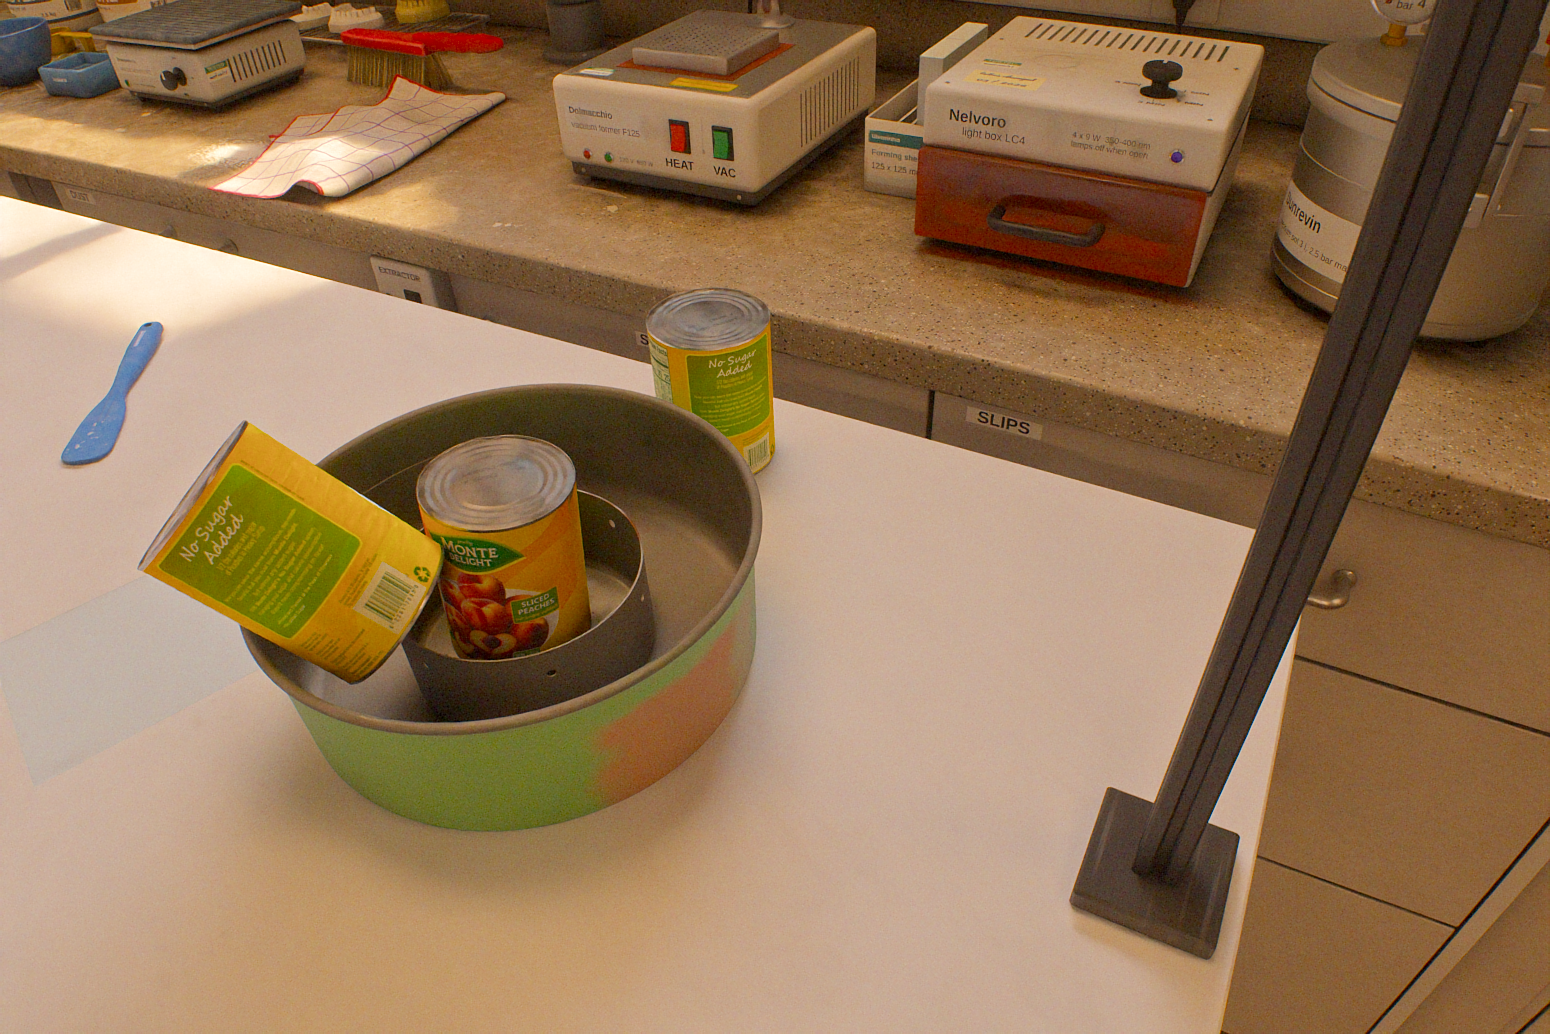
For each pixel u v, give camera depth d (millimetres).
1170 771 377
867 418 833
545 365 769
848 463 664
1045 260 840
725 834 455
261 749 497
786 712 508
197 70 1172
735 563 580
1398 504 640
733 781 477
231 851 452
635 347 909
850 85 1011
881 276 824
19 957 412
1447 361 709
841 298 797
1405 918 884
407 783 433
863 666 530
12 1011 394
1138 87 770
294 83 1302
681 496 601
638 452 599
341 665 433
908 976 403
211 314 851
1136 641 538
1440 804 791
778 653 539
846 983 401
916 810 463
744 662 506
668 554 599
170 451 697
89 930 422
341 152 1026
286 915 428
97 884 439
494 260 897
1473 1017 963
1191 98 749
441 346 796
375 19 1379
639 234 898
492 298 959
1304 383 690
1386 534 678
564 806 449
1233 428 664
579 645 473
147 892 436
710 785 476
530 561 477
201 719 512
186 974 407
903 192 942
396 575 431
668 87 886
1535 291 697
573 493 484
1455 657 707
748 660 515
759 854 447
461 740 407
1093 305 780
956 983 400
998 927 418
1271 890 945
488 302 965
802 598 570
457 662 463
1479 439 637
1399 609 706
